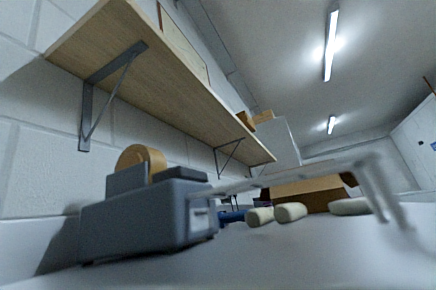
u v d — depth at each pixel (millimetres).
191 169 346
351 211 411
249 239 270
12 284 307
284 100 3465
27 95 441
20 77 441
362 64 2939
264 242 226
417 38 2653
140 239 292
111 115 614
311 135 5533
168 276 153
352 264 112
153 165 392
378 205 250
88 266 341
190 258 209
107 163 551
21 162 396
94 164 518
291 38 2248
